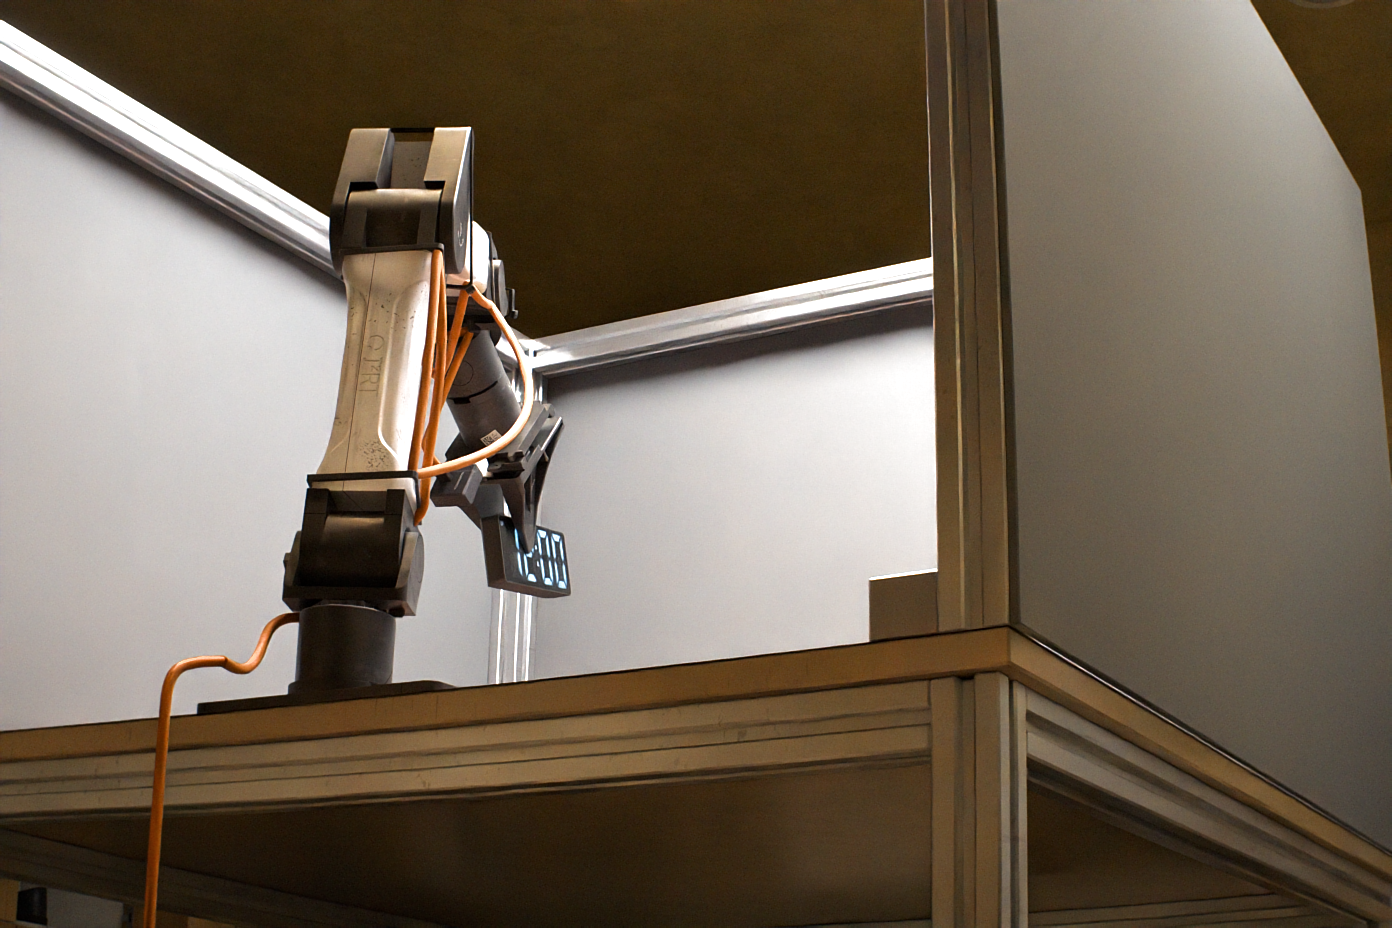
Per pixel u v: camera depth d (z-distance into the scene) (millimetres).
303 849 1737
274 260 2248
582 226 4466
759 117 3988
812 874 1786
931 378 2348
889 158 4135
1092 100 1304
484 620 2493
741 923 2155
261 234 2231
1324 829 1606
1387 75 3728
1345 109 3861
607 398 2568
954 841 1039
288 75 3851
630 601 2459
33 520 1879
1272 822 1500
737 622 2377
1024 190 1156
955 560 1077
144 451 2026
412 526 1383
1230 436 1477
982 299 1116
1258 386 1578
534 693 1183
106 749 1345
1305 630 1604
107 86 1990
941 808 1048
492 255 1715
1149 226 1373
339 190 1482
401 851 1722
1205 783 1361
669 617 2425
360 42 3735
